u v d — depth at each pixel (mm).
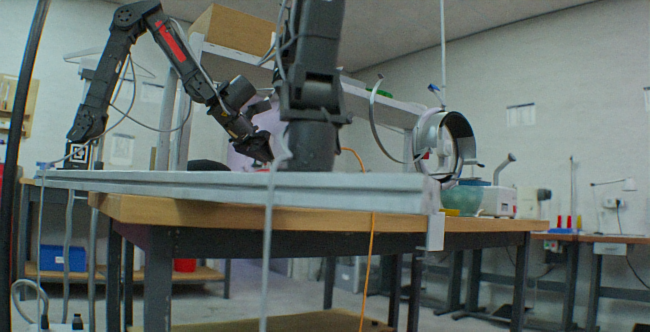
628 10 2512
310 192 453
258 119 7229
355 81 1417
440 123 868
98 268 2940
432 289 3827
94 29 3214
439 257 3814
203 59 1114
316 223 715
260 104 933
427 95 4162
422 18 3524
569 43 2936
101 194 737
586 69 2810
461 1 3134
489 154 3503
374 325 1928
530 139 3188
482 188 1296
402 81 4475
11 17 2704
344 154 5112
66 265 1381
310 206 443
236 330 1705
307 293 3818
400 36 3967
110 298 986
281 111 491
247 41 1147
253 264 5343
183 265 3281
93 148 3194
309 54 490
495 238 1265
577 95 2868
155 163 1174
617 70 2597
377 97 1474
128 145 3435
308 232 786
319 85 498
